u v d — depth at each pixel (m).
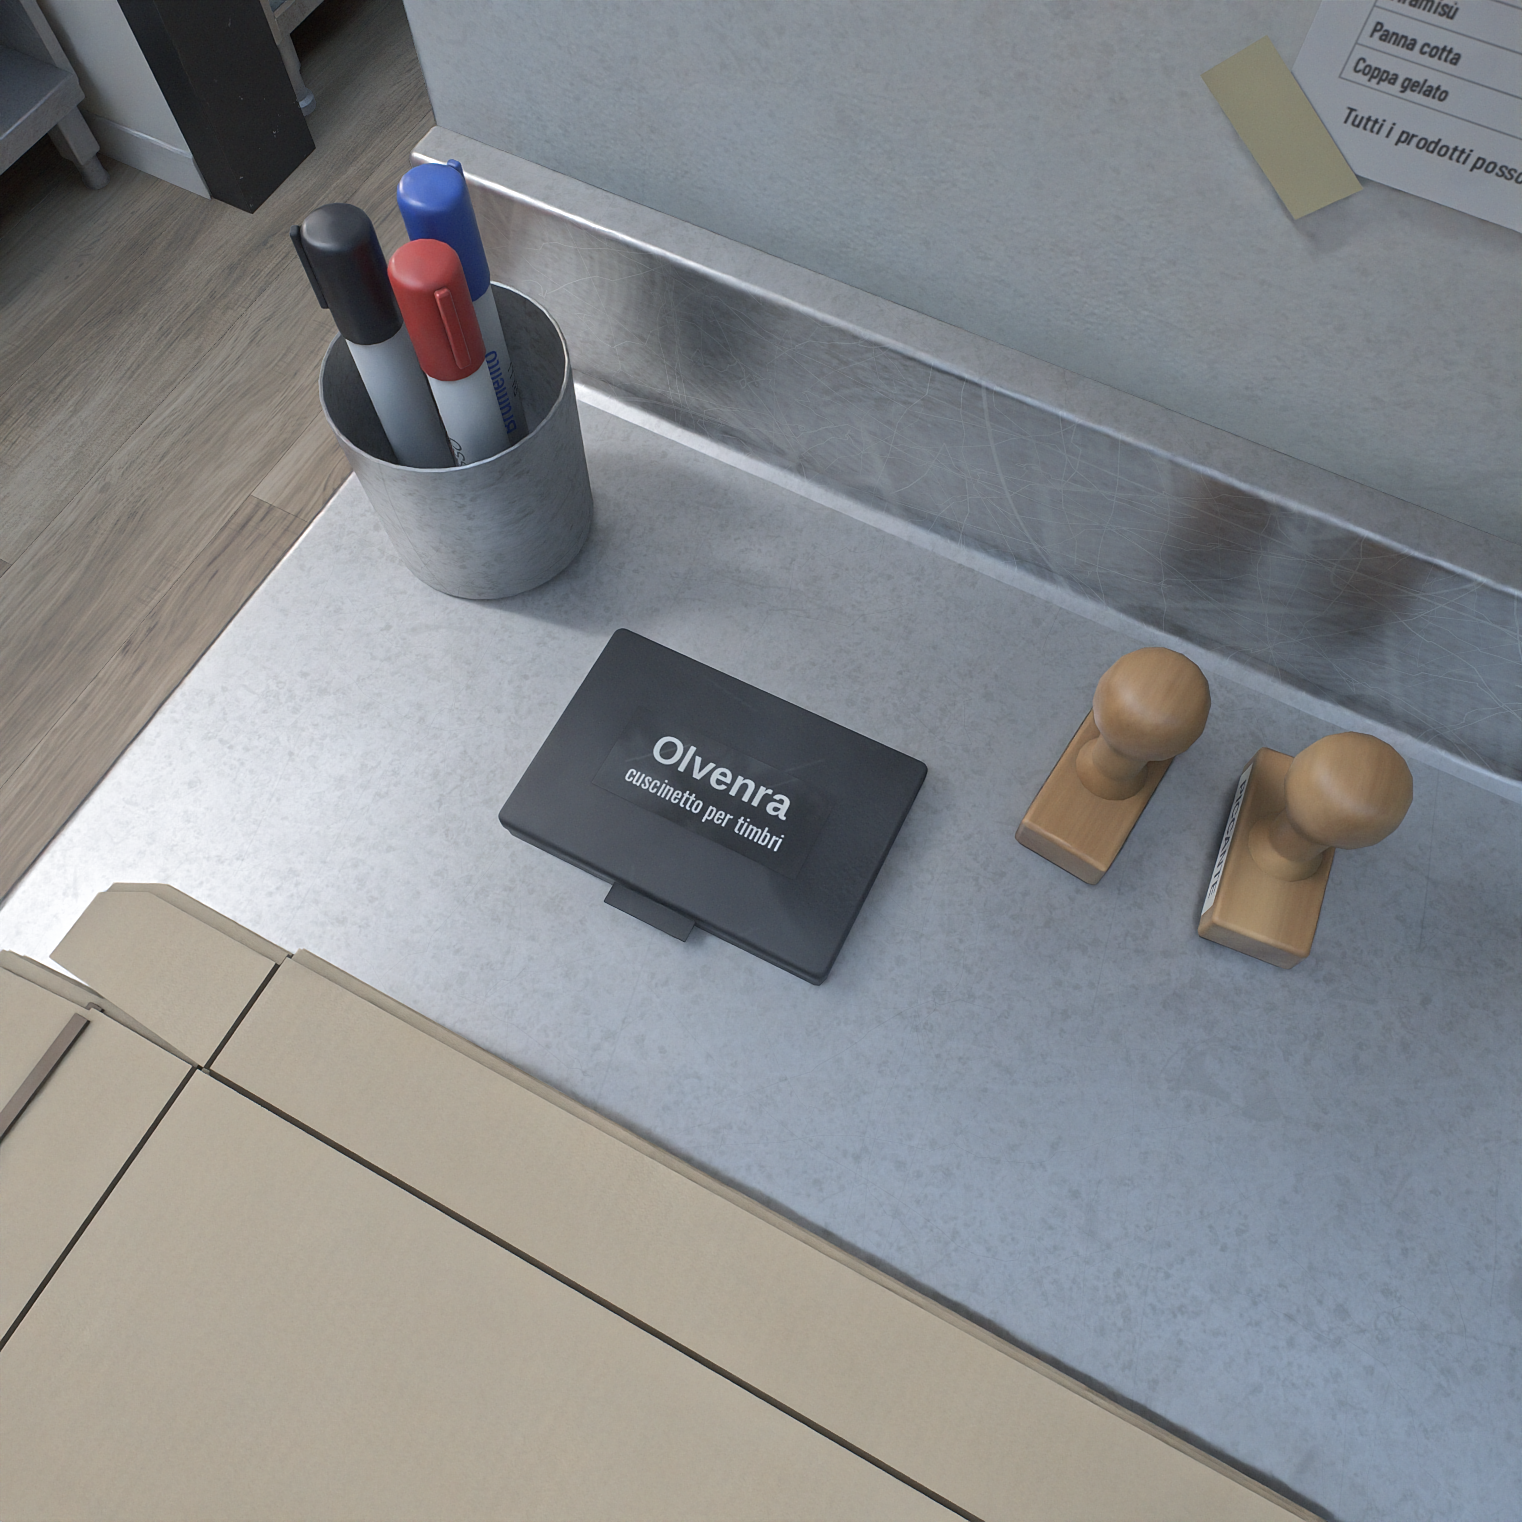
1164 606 0.412
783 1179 0.350
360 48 1.891
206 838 0.394
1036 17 0.308
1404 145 0.288
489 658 0.420
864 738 0.389
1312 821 0.325
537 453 0.374
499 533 0.394
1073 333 0.385
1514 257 0.300
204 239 1.728
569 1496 0.270
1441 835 0.391
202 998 0.317
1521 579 0.337
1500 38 0.261
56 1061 0.309
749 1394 0.278
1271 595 0.382
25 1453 0.274
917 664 0.418
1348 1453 0.321
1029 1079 0.361
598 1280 0.288
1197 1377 0.328
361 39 1.900
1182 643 0.419
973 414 0.380
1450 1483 0.318
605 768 0.385
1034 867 0.388
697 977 0.374
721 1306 0.286
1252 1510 0.268
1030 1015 0.369
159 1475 0.273
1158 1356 0.330
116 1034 0.313
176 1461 0.274
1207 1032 0.366
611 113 0.402
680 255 0.388
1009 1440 0.274
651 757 0.387
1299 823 0.330
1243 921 0.359
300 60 1.881
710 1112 0.357
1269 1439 0.322
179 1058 0.310
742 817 0.378
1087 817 0.373
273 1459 0.274
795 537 0.440
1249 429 0.383
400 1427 0.276
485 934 0.380
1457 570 0.339
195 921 0.325
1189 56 0.298
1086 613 0.425
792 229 0.406
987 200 0.360
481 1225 0.294
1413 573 0.347
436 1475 0.272
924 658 0.419
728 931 0.364
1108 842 0.370
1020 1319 0.334
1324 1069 0.361
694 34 0.361
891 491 0.432
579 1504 0.270
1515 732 0.380
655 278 0.399
